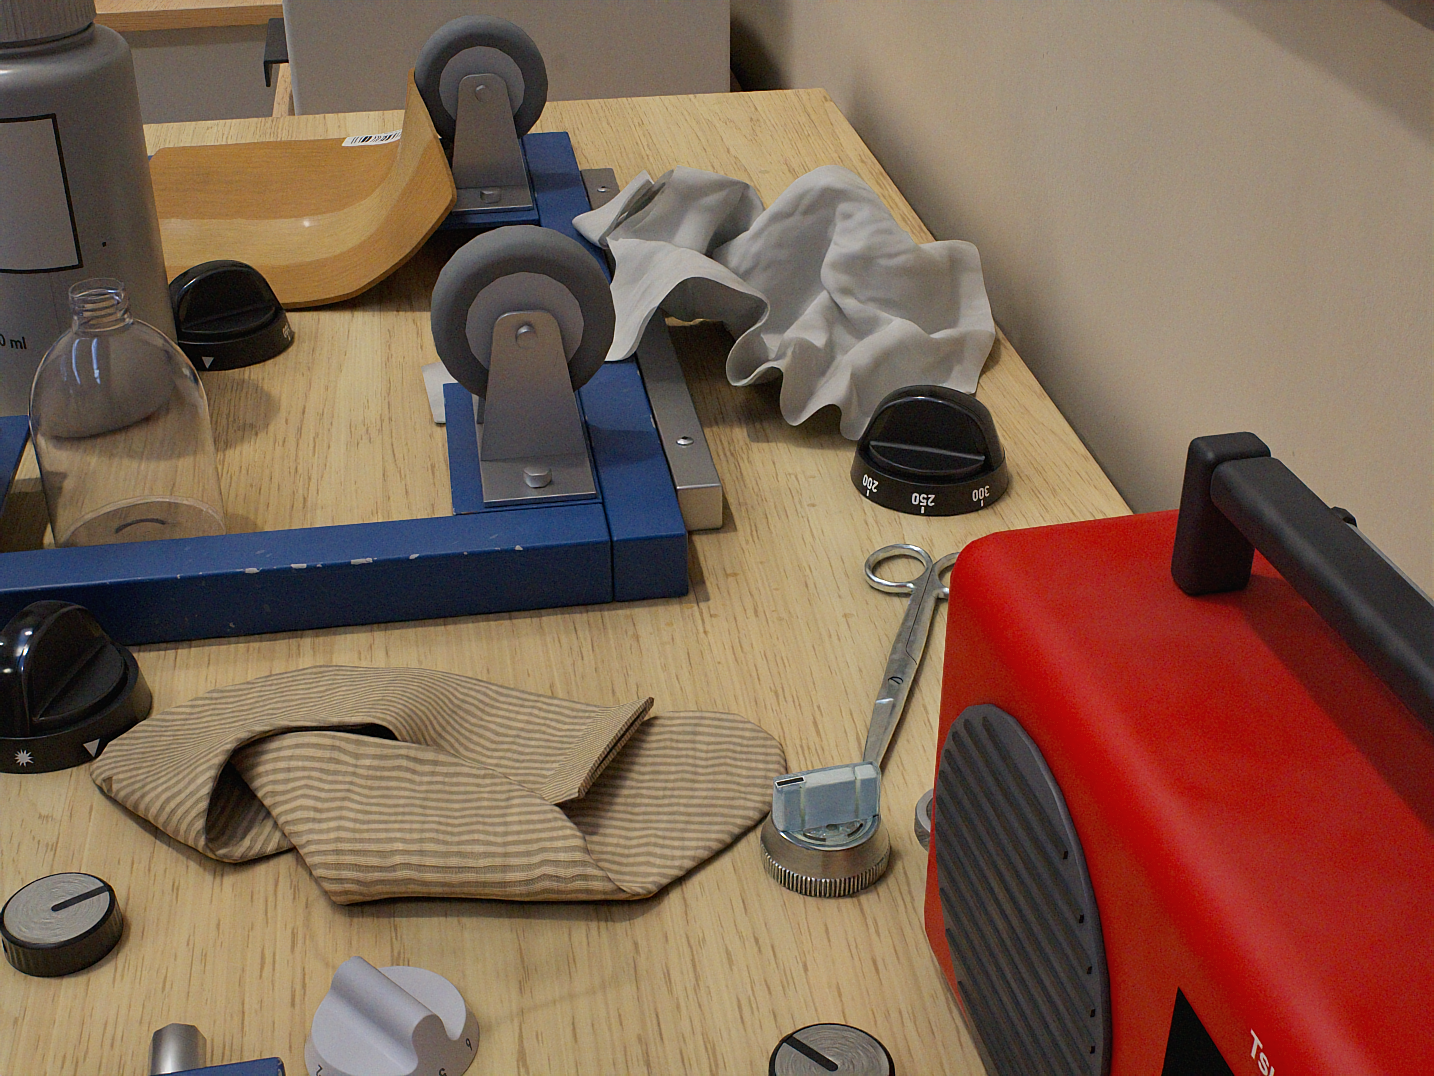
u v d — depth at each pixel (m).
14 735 0.619
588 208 1.011
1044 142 0.913
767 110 1.260
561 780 0.598
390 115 1.253
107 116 0.777
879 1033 0.521
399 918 0.562
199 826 0.574
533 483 0.729
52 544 0.757
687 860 0.580
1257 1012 0.334
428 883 0.558
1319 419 0.648
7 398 0.826
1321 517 0.398
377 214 1.012
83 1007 0.529
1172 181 0.759
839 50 1.340
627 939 0.555
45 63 0.754
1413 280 0.576
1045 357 0.941
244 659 0.684
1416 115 0.565
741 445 0.832
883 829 0.579
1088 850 0.401
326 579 0.690
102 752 0.623
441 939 0.555
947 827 0.491
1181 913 0.361
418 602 0.702
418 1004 0.502
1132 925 0.382
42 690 0.628
